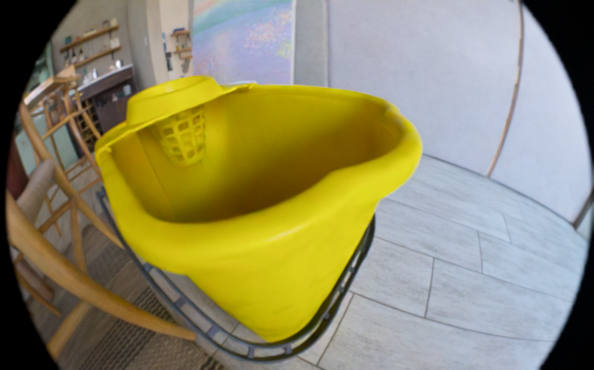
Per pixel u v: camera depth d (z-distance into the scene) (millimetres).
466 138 787
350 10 712
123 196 87
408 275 470
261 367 317
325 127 321
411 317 377
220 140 487
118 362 236
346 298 443
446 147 887
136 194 320
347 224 134
